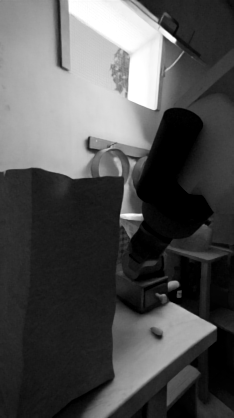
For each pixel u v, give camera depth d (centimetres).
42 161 100.8
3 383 37.5
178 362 47.3
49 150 102.4
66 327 36.1
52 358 34.7
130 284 63.0
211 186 19.3
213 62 180.8
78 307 37.2
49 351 33.7
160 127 19.0
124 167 126.8
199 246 145.2
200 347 52.9
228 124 19.6
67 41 102.2
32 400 33.0
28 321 30.6
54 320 33.4
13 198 33.5
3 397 37.9
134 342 50.0
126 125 130.8
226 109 20.6
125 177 125.8
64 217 33.1
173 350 48.6
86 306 37.5
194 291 166.4
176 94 157.2
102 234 37.2
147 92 147.2
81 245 36.0
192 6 156.8
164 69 142.3
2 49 88.9
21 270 32.5
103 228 37.2
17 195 32.3
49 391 35.2
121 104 126.9
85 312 37.5
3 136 90.6
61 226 32.8
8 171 35.0
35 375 32.6
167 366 44.9
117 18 131.0
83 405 36.9
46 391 35.0
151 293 62.3
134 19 131.2
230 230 237.8
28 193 29.7
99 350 40.0
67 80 105.4
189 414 130.1
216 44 180.1
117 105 125.1
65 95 105.3
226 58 21.0
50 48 99.8
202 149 20.2
